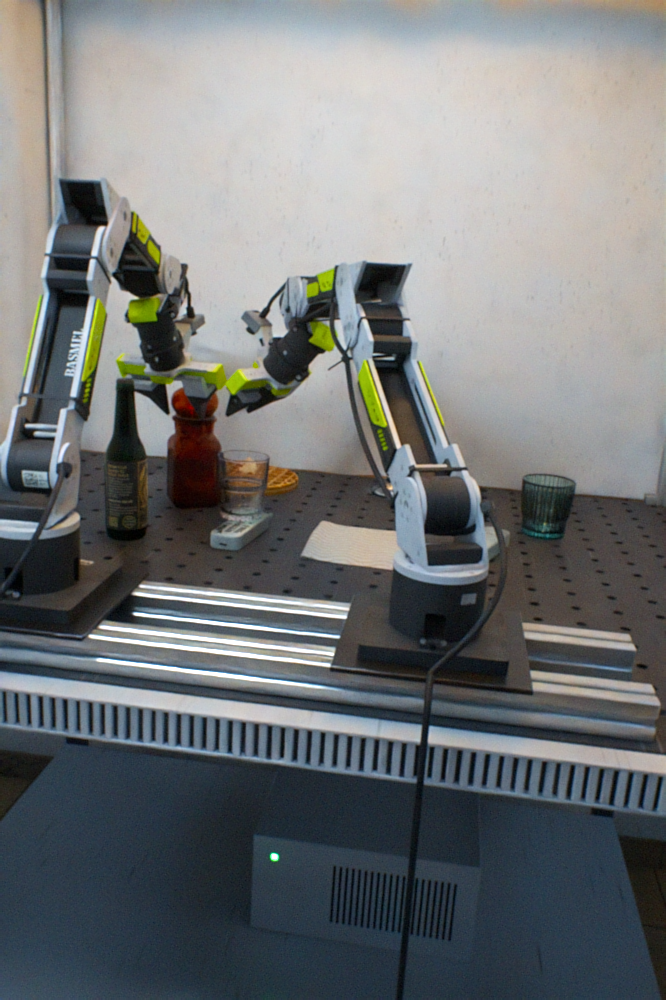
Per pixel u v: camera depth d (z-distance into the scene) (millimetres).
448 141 1538
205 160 1610
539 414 1639
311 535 1307
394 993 1315
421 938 1383
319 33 1528
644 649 997
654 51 1461
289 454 1735
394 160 1569
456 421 1668
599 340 1596
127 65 1586
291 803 1462
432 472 922
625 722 799
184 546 1250
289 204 1609
